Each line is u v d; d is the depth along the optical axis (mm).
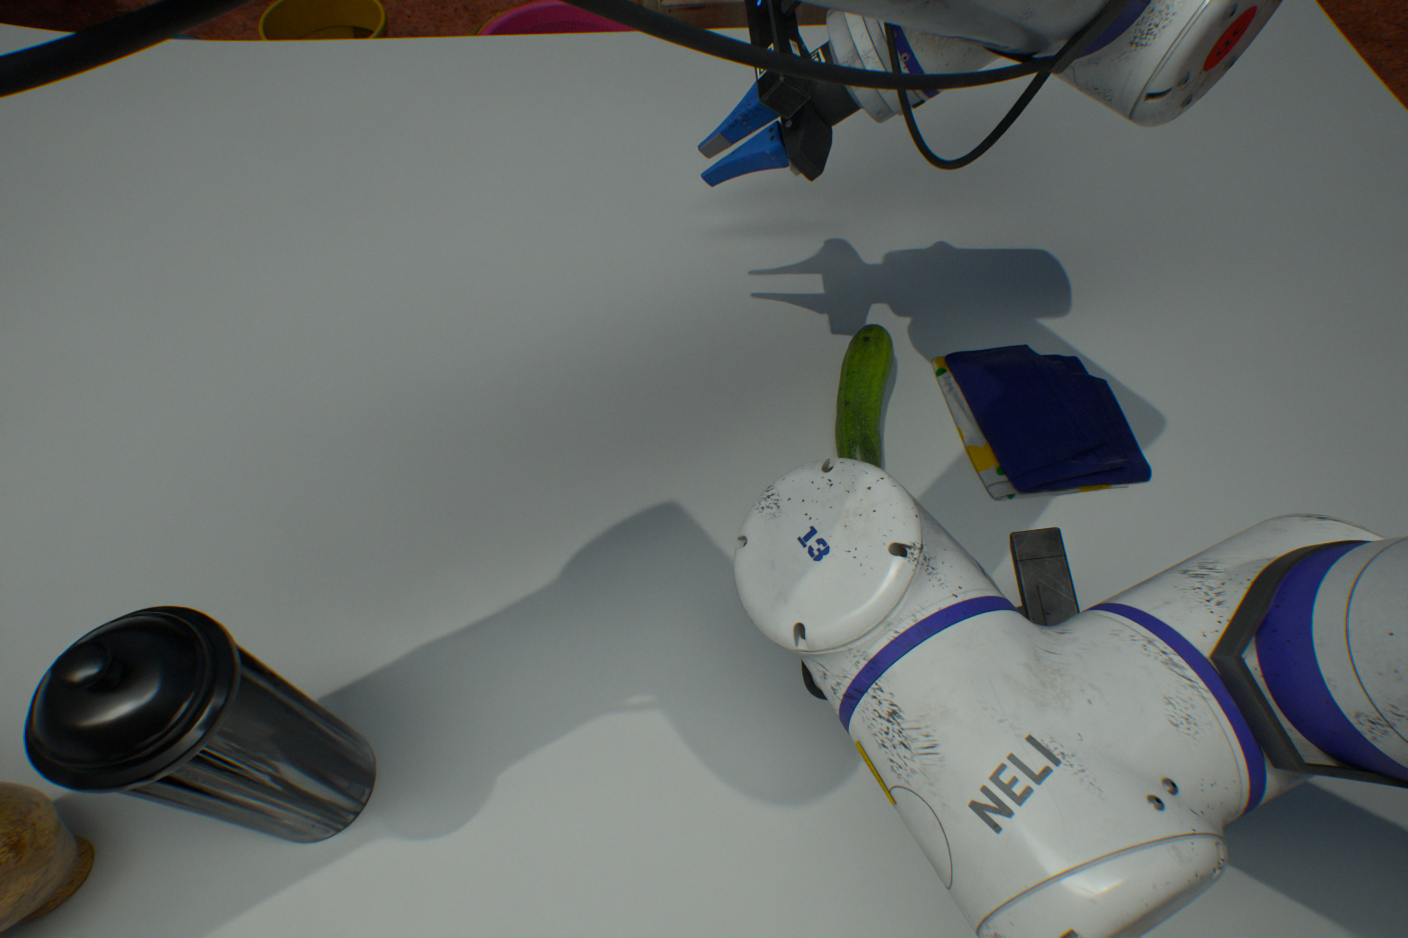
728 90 1050
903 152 993
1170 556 722
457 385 805
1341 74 1073
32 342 822
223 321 841
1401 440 788
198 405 787
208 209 923
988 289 881
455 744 630
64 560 703
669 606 689
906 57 609
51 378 800
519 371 815
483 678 656
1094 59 434
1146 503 749
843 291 877
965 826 324
